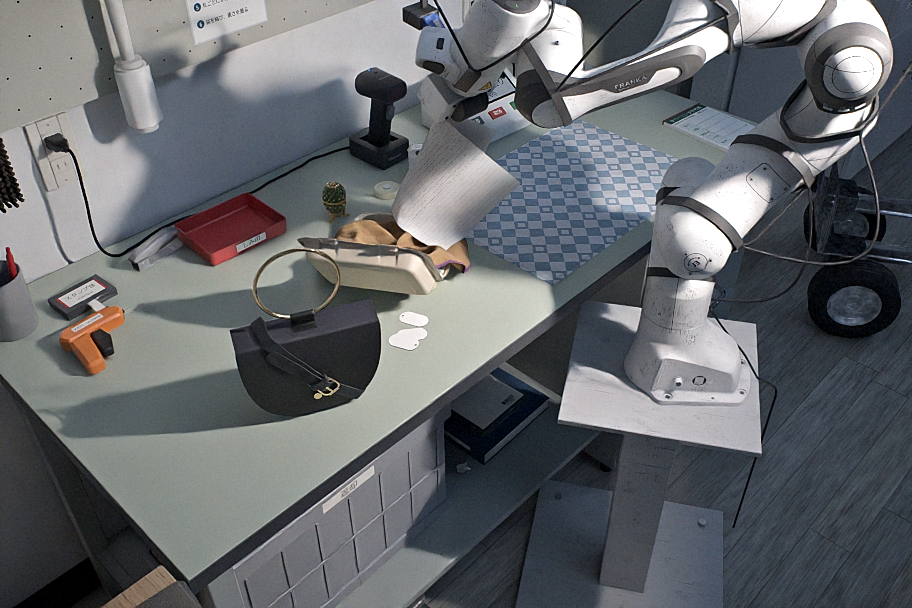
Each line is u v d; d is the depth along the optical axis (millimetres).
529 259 1543
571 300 1457
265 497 1138
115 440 1219
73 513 1719
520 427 2064
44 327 1412
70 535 1849
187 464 1183
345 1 1714
